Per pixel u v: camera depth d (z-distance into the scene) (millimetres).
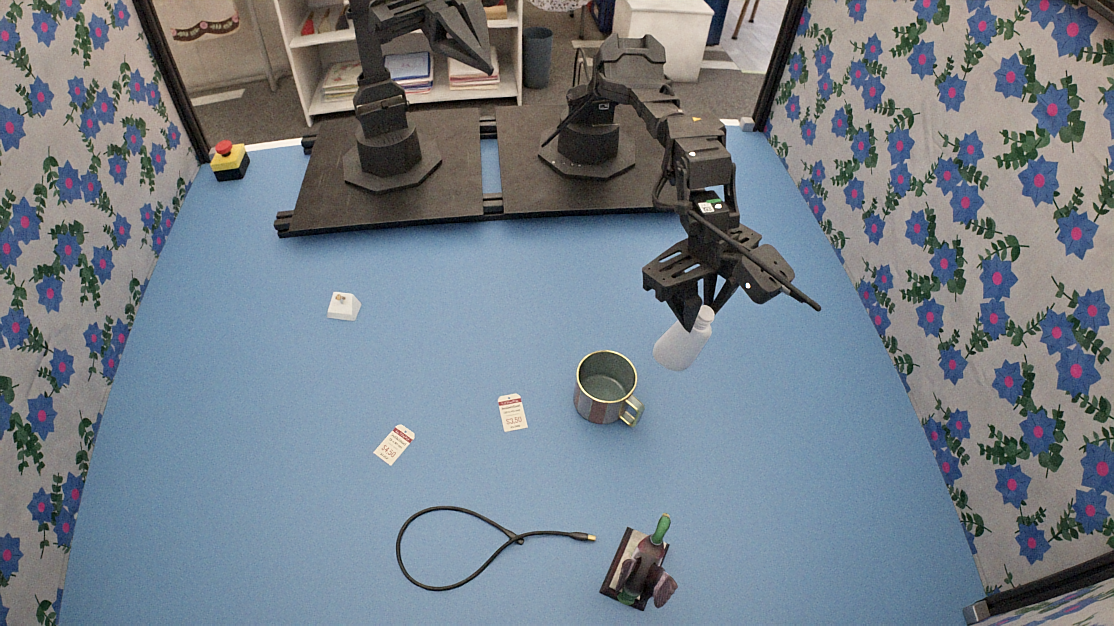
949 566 676
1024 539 583
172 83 970
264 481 723
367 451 765
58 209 661
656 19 2572
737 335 921
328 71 2522
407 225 1036
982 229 663
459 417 807
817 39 1006
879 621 633
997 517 640
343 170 1070
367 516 707
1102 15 380
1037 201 556
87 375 726
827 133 1034
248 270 960
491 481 750
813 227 1102
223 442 753
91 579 597
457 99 2559
